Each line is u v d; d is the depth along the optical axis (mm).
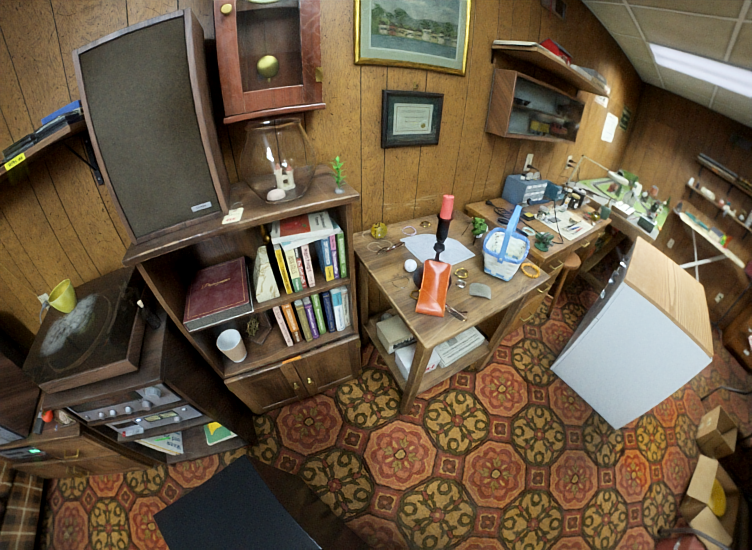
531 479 850
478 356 1197
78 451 401
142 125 334
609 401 971
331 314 953
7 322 358
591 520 589
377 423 1134
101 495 519
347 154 870
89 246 547
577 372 1149
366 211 1064
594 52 1005
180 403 586
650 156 1857
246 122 582
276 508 399
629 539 417
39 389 397
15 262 340
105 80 231
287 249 669
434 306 719
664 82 1146
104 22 224
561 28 817
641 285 779
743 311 936
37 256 408
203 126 406
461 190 1248
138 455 646
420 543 685
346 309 982
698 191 1297
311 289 804
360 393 1259
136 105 303
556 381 1253
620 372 901
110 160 328
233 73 458
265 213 550
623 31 784
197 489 391
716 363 991
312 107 604
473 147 1108
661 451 709
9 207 266
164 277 586
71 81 258
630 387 849
